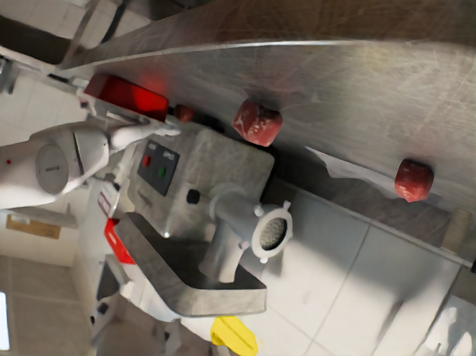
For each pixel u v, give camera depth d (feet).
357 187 2.398
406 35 0.287
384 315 1.987
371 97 0.502
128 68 1.262
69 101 6.679
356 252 2.317
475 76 0.260
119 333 0.182
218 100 1.285
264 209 1.924
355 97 0.543
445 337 1.495
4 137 5.878
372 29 0.322
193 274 2.067
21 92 5.875
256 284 2.311
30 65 4.512
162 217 2.224
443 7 0.255
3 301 4.870
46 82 6.147
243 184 2.459
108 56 1.267
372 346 1.966
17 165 0.999
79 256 7.363
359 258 2.283
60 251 7.450
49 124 6.520
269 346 2.639
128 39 1.086
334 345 2.195
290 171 2.950
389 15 0.307
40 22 5.638
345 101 0.595
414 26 0.281
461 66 0.260
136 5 6.299
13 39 5.362
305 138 1.404
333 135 1.031
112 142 1.615
